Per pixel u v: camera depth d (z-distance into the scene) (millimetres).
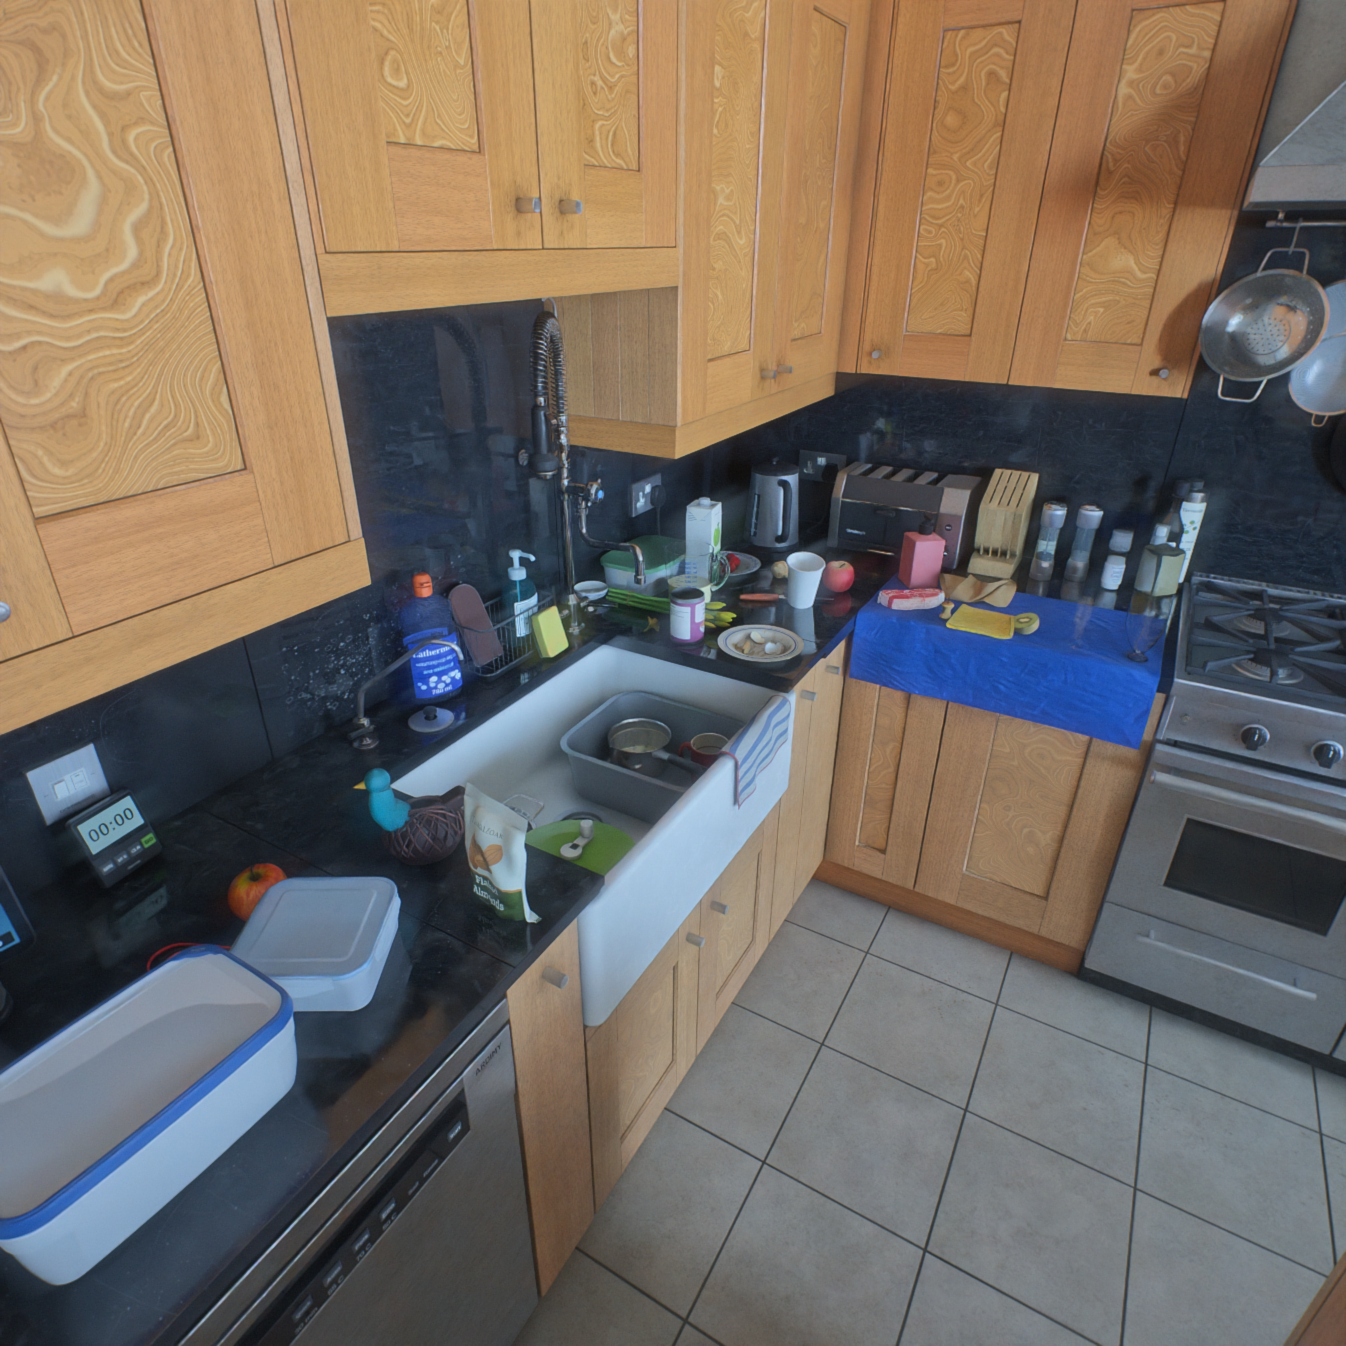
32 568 761
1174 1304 1510
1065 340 2111
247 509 930
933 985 2153
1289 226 1746
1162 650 1820
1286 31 1697
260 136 846
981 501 2184
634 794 1667
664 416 1708
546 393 1822
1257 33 1718
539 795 1775
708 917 1655
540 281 1251
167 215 796
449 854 1216
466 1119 1046
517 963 1034
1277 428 1954
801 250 2031
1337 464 1889
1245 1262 1572
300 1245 830
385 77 959
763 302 1904
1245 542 2075
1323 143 1359
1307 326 1804
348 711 1549
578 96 1228
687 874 1441
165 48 755
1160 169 1885
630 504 2225
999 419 2250
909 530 2255
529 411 1788
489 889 1097
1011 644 1843
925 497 2213
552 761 1847
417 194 1026
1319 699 1618
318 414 979
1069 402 2150
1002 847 2080
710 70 1505
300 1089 880
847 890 2463
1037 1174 1719
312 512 1003
